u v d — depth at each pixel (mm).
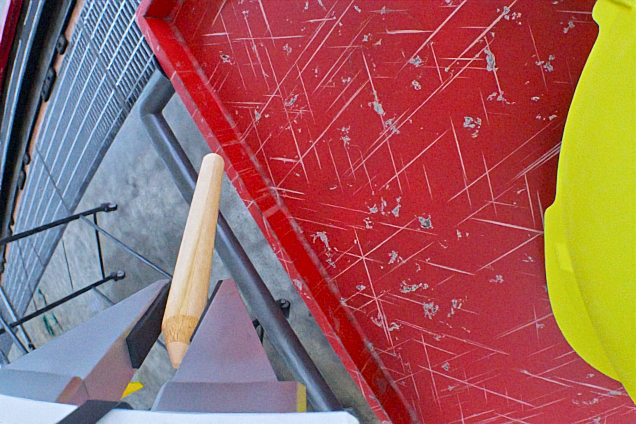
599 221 108
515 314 231
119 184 1838
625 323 99
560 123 186
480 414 268
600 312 116
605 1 131
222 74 303
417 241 254
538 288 218
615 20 124
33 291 3547
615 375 200
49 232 2671
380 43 226
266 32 268
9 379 60
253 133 304
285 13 255
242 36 280
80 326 85
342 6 232
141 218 1816
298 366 336
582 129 133
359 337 305
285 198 307
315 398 336
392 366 301
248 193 291
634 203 89
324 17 240
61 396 58
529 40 182
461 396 273
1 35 1947
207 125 293
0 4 2151
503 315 236
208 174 166
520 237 216
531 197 206
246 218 1400
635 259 90
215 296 102
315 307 289
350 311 307
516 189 209
